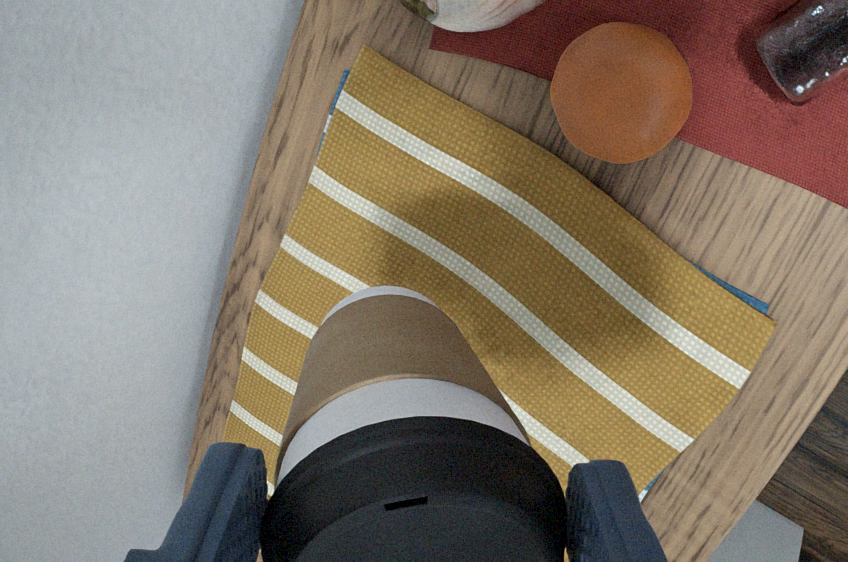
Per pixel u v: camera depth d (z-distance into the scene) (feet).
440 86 1.304
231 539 0.403
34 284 1.198
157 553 0.357
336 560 0.435
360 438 0.447
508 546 0.466
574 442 1.342
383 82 1.321
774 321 1.139
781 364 1.168
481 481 0.435
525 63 1.227
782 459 1.206
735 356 1.174
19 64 0.950
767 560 3.692
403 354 0.555
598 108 1.020
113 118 1.195
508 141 1.250
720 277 1.179
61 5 0.967
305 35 1.399
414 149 1.331
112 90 1.160
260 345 1.606
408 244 1.391
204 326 1.777
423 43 1.299
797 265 1.124
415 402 0.486
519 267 1.305
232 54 1.387
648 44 1.001
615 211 1.201
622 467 0.513
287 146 1.477
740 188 1.134
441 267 1.373
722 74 1.103
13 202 1.070
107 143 1.212
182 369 1.777
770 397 1.188
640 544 0.424
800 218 1.106
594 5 1.157
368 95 1.339
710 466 1.259
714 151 1.133
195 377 1.848
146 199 1.378
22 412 1.299
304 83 1.425
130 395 1.626
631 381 1.268
